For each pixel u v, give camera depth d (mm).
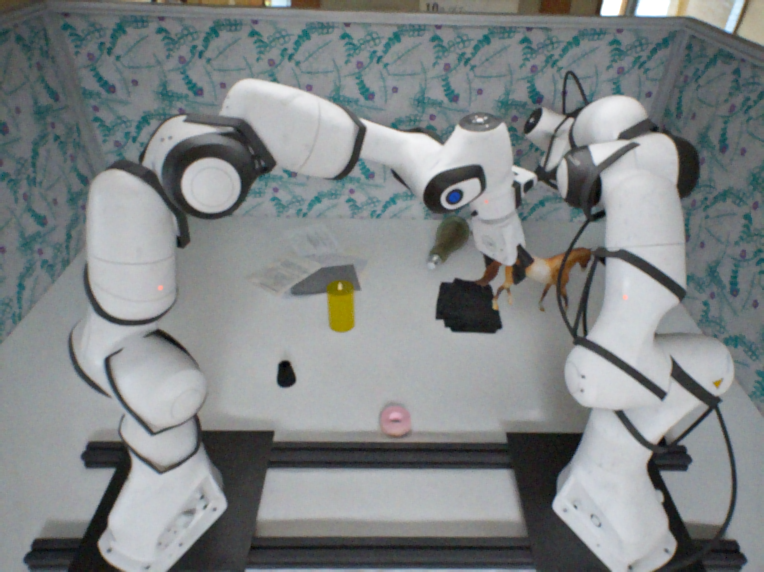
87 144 1781
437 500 1075
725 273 1418
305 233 1891
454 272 1722
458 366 1380
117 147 1819
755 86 1319
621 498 926
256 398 1276
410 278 1689
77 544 948
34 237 1532
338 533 1015
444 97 1731
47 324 1470
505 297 1622
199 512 975
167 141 669
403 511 1054
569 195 891
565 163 891
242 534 961
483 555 948
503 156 881
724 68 1440
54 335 1436
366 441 1185
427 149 907
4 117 1411
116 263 693
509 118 1774
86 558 923
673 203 783
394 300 1596
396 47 1640
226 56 1650
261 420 1224
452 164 866
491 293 1598
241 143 672
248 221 1949
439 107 1750
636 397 792
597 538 963
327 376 1340
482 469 1135
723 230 1429
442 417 1245
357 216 1985
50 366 1345
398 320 1522
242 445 1113
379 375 1347
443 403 1279
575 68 1684
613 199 820
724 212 1426
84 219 1782
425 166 884
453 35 1622
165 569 906
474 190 887
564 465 1094
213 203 655
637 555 929
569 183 880
